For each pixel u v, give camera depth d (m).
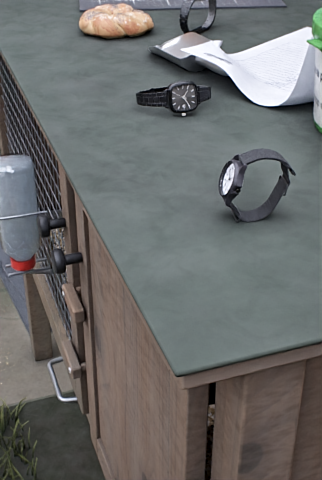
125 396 0.737
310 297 0.460
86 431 1.568
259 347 0.419
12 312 1.920
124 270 0.485
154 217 0.545
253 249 0.508
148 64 0.846
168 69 0.831
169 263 0.492
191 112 0.722
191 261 0.494
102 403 0.872
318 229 0.531
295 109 0.730
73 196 0.836
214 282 0.473
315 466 0.578
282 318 0.442
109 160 0.628
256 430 0.484
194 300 0.457
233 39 0.932
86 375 0.978
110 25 0.916
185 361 0.408
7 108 1.309
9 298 1.973
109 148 0.648
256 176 0.603
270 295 0.462
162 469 0.640
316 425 0.552
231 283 0.473
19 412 1.614
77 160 0.627
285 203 0.564
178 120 0.704
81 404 1.004
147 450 0.684
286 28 0.976
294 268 0.488
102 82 0.793
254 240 0.518
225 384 0.491
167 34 0.949
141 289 0.466
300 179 0.599
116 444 0.831
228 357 0.411
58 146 0.651
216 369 0.416
